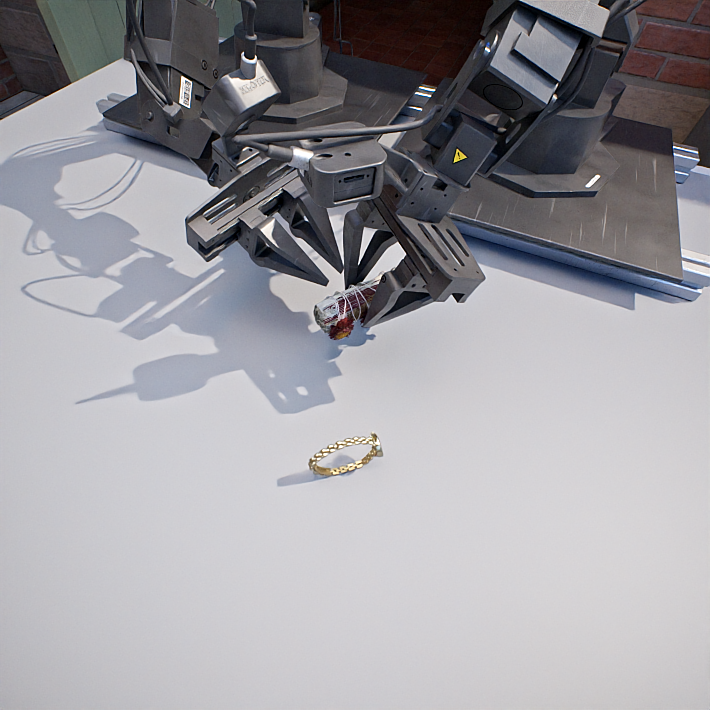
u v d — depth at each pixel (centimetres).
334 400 41.8
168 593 31.5
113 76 79.5
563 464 39.2
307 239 42.6
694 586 33.7
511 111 28.4
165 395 41.1
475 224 56.7
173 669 28.9
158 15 36.8
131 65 82.6
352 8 350.2
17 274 49.2
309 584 32.3
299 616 31.1
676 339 48.9
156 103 38.1
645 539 35.7
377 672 29.4
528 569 33.8
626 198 56.9
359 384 43.0
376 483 37.2
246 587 32.0
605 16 24.8
